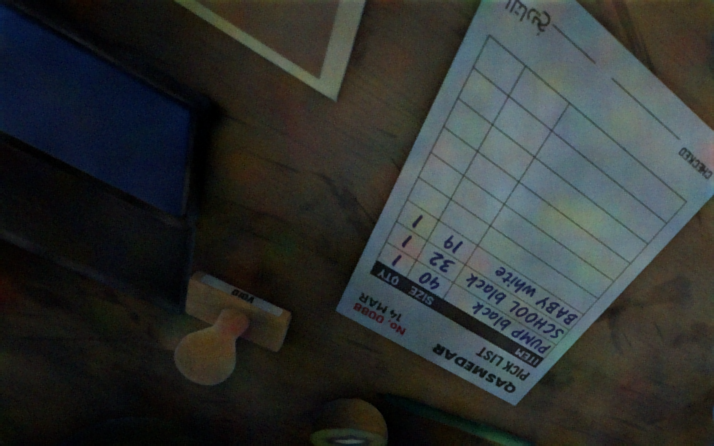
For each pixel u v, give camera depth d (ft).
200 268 1.070
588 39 0.746
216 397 1.344
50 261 1.076
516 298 1.062
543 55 0.762
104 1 0.758
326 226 0.990
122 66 0.772
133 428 1.261
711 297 1.060
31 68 0.786
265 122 0.864
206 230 1.009
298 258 1.043
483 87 0.795
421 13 0.749
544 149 0.854
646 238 0.956
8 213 0.994
